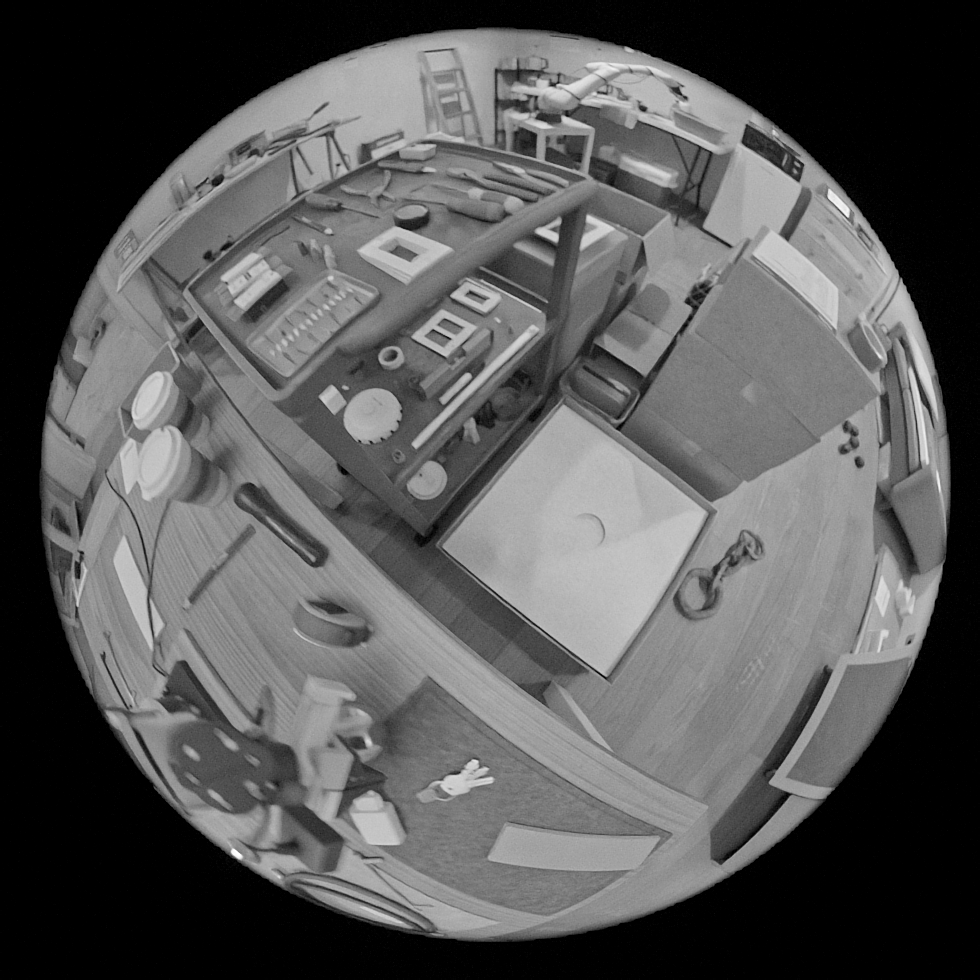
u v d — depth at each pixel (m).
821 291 0.430
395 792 0.279
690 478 1.029
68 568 0.836
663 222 0.954
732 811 0.738
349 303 0.360
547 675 0.985
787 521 1.127
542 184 0.446
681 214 1.837
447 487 1.025
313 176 1.375
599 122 1.756
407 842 0.254
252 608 0.347
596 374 1.121
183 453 0.302
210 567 0.361
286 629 0.341
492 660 1.002
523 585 0.928
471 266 0.307
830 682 0.775
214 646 0.328
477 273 0.850
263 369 0.336
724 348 0.612
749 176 1.140
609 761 0.294
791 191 0.978
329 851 0.103
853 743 0.380
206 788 0.083
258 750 0.129
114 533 0.370
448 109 1.644
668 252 1.048
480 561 0.950
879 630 0.801
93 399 1.441
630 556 0.949
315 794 0.171
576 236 0.548
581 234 0.556
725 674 0.956
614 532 0.973
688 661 0.981
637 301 1.206
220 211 1.140
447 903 0.210
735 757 0.839
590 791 0.282
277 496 0.392
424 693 0.319
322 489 1.024
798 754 0.657
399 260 0.364
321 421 0.368
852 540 1.086
